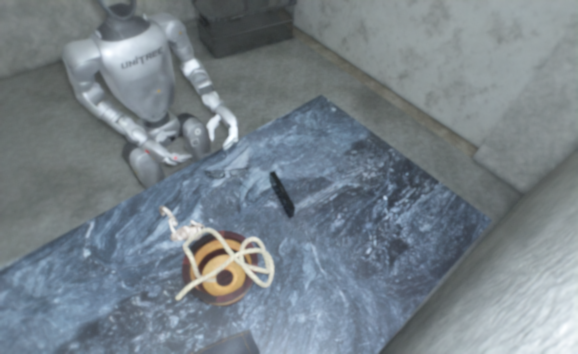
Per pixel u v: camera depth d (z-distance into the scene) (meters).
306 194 1.106
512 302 0.538
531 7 1.702
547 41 1.721
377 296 0.911
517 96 1.965
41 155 2.049
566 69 1.611
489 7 1.849
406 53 2.403
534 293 0.489
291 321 0.857
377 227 1.045
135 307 0.854
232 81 2.618
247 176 1.137
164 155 1.154
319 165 1.188
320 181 1.144
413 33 2.283
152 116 1.165
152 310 0.852
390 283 0.936
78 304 0.850
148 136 1.145
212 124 1.120
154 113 1.138
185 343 0.811
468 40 2.024
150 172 1.256
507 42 1.865
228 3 2.686
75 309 0.842
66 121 2.240
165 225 1.004
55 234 1.735
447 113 2.386
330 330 0.850
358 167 1.193
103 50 0.907
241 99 2.491
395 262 0.976
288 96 2.547
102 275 0.899
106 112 1.082
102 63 0.933
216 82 2.597
